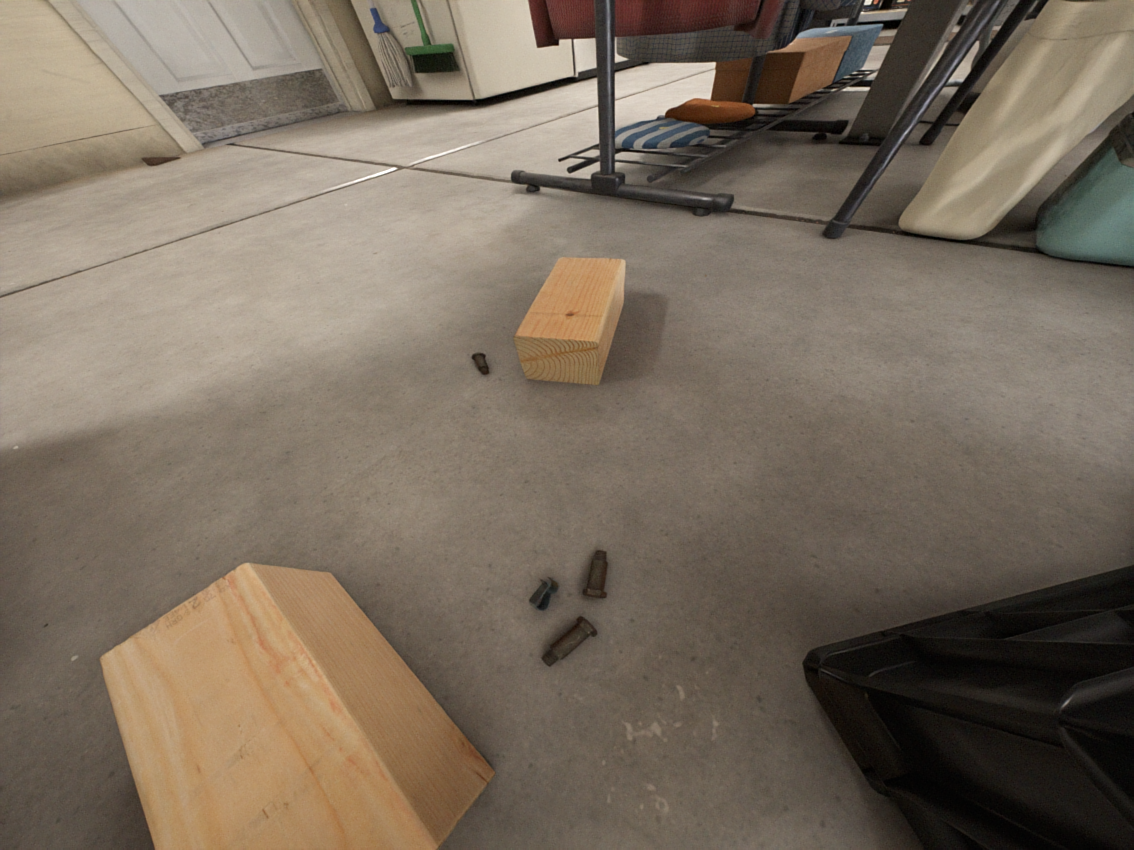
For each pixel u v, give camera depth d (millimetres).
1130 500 305
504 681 258
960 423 369
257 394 489
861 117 953
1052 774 128
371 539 337
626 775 222
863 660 233
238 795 170
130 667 210
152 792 174
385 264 722
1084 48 404
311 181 1175
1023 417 367
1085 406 370
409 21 1674
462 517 345
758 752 224
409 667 268
